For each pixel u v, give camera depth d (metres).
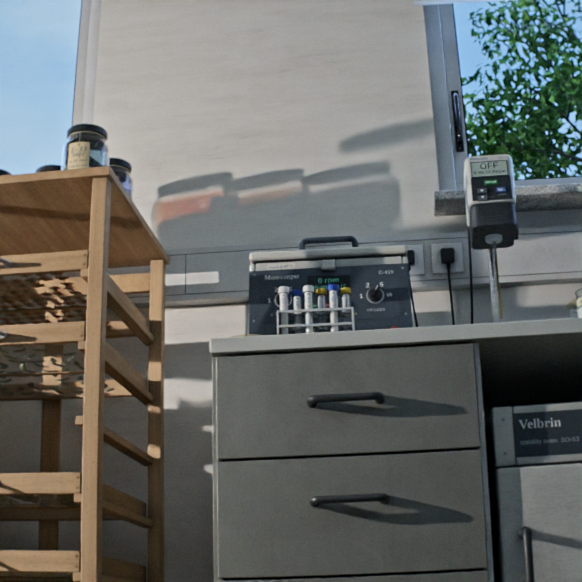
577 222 2.798
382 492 1.902
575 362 2.168
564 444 1.924
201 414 2.743
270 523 1.906
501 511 1.885
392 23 3.051
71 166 2.350
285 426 1.960
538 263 2.727
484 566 1.840
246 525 1.909
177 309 2.841
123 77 3.091
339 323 2.077
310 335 1.997
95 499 1.982
